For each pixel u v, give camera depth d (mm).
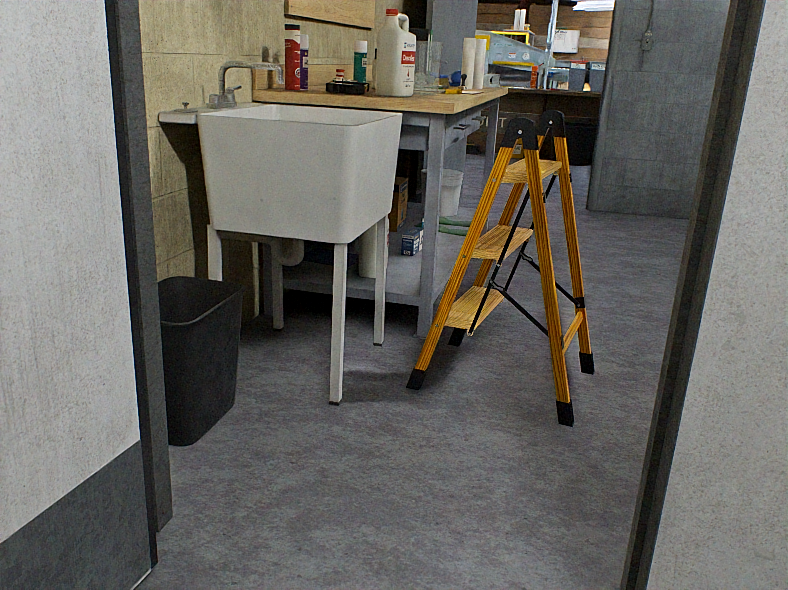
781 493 1118
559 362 2090
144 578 1443
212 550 1533
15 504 1060
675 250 4264
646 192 5178
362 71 3423
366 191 2109
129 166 1311
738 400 1090
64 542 1174
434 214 2582
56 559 1161
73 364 1135
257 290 2857
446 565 1523
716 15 4721
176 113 2007
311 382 2332
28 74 968
